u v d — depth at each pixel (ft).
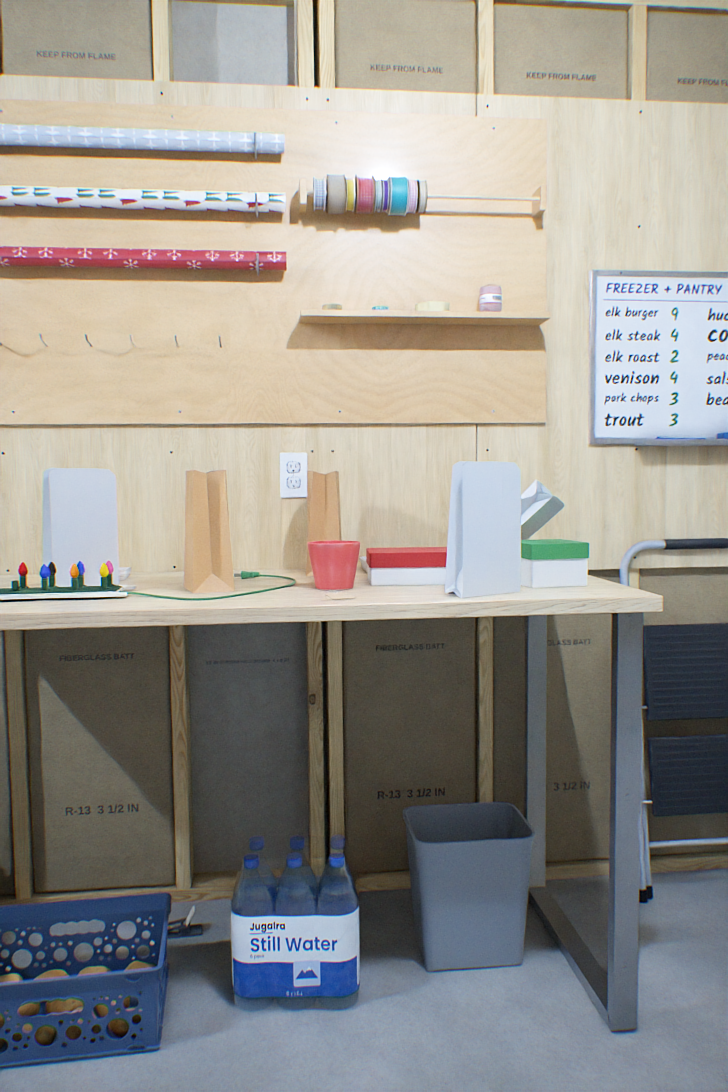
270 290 6.888
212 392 6.896
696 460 7.433
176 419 6.880
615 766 5.347
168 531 6.978
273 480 7.042
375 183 6.645
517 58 7.094
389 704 7.378
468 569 5.175
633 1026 5.479
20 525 6.846
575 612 5.110
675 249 7.275
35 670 7.018
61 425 6.825
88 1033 5.288
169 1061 5.263
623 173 7.178
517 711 7.496
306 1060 5.258
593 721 7.581
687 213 7.264
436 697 7.420
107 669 7.082
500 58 7.078
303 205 6.682
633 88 7.176
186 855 7.232
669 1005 5.771
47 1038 5.326
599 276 7.191
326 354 6.974
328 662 7.247
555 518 7.331
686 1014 5.672
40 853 7.132
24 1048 5.309
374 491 7.142
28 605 5.048
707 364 7.352
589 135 7.123
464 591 5.166
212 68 7.070
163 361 6.836
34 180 6.629
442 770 7.474
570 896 7.303
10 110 6.573
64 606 4.989
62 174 6.649
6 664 6.955
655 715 7.239
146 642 7.101
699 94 7.273
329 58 6.886
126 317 6.780
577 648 7.515
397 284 6.997
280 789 7.578
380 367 7.031
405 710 7.398
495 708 7.477
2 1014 5.185
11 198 6.454
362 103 6.900
